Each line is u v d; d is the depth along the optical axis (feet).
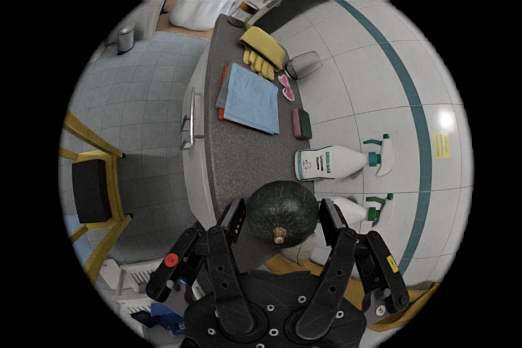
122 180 1.561
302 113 1.166
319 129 1.331
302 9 0.881
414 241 0.518
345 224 0.242
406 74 0.426
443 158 0.306
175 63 2.243
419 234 0.487
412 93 0.459
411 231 0.578
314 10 0.771
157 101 2.116
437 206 0.354
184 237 0.213
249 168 0.819
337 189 1.258
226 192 0.696
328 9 0.623
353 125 1.039
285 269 1.583
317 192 1.448
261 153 0.898
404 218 0.672
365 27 0.472
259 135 0.893
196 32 2.407
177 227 2.430
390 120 0.735
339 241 0.190
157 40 1.496
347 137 1.110
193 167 1.477
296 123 1.174
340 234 0.204
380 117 0.808
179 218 2.505
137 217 1.740
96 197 0.641
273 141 0.992
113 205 1.023
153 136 2.146
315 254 1.504
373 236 0.169
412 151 0.606
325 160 0.942
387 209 0.590
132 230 1.570
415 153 0.582
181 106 2.608
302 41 1.163
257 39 0.795
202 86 1.051
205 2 1.150
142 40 1.072
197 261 0.216
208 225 1.330
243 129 0.799
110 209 0.951
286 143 1.110
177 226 2.434
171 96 2.373
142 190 1.927
